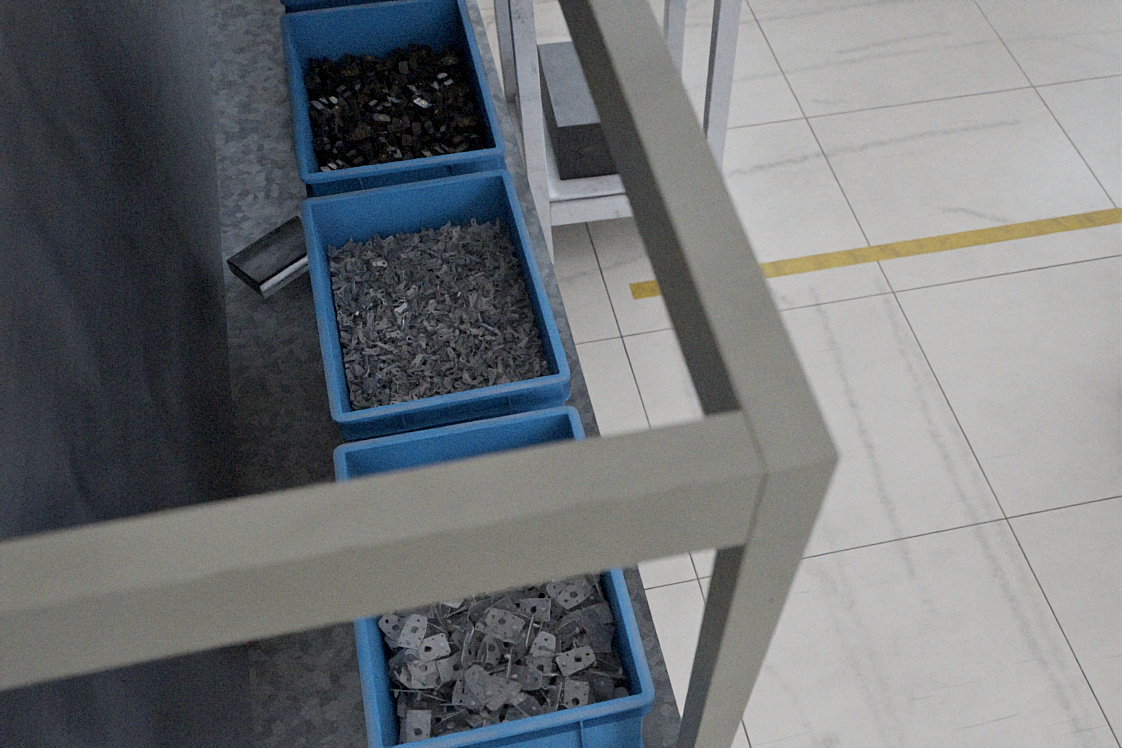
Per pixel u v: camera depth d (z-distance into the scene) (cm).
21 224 69.3
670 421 155.0
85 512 69.7
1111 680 135.2
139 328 89.9
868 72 197.6
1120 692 134.4
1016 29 205.4
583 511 38.2
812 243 174.3
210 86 145.5
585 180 158.7
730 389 41.3
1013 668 135.8
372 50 128.8
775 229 175.8
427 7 125.4
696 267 43.8
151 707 74.1
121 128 97.4
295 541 36.8
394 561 38.3
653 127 48.3
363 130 119.6
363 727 99.0
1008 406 157.6
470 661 88.4
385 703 84.1
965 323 165.9
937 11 207.9
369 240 112.9
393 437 92.1
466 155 110.9
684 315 46.8
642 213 51.3
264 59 149.3
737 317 42.4
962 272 171.6
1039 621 139.3
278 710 99.7
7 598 35.5
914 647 137.0
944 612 139.7
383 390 102.3
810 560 143.4
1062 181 183.2
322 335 97.9
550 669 88.3
